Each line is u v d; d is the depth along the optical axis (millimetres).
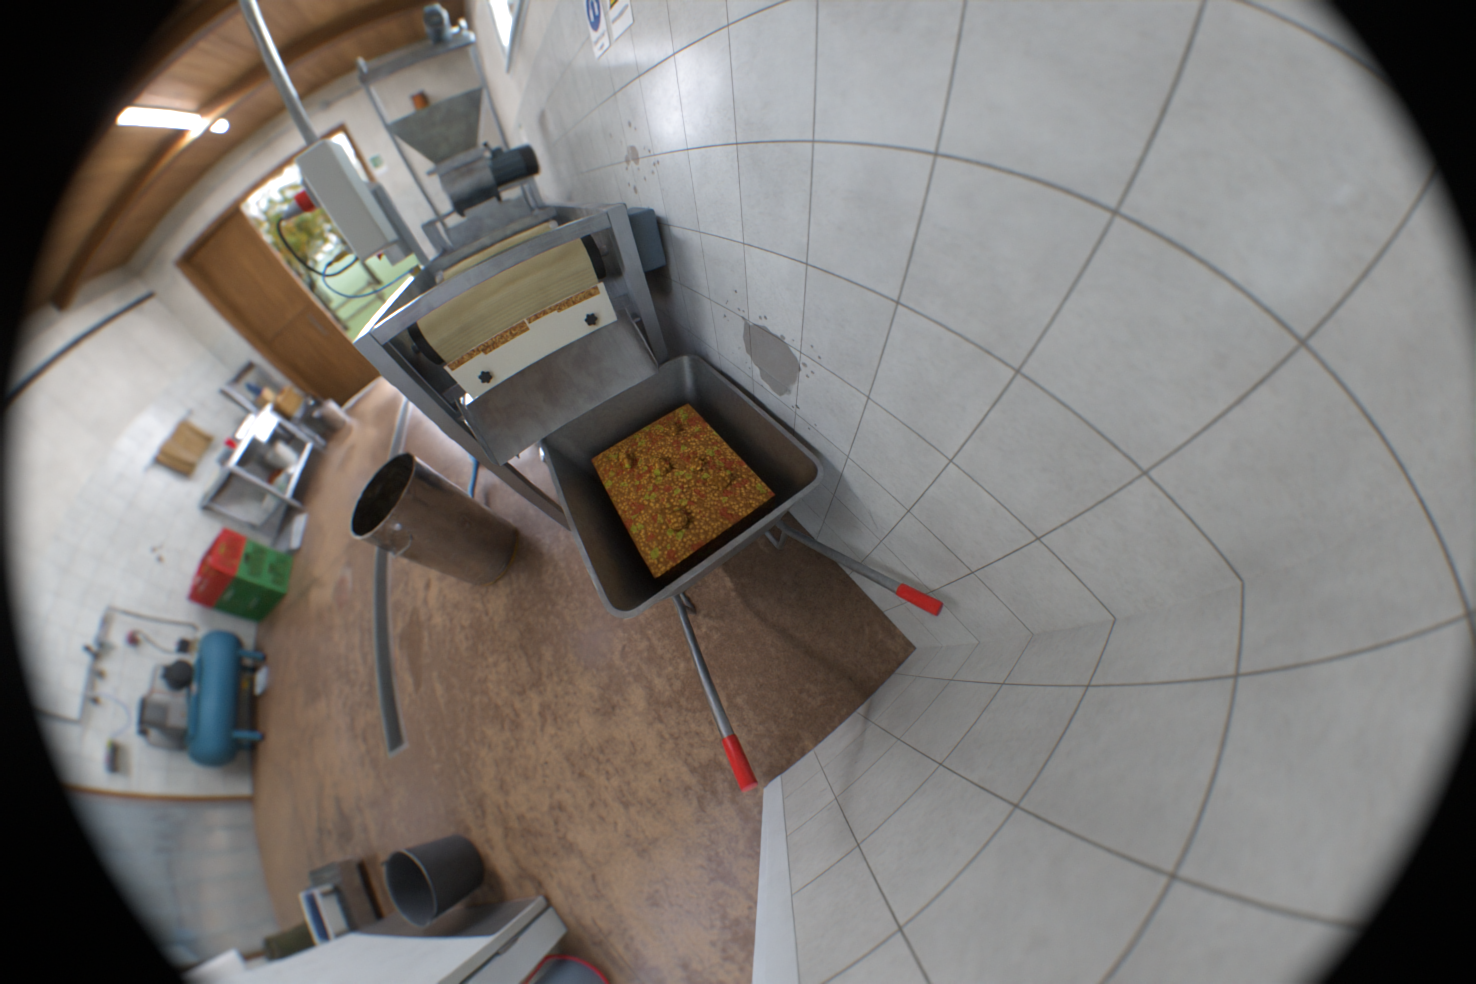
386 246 496
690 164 501
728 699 938
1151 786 102
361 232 413
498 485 1485
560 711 902
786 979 136
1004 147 163
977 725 394
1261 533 107
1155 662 190
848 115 243
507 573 1203
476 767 747
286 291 1211
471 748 785
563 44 420
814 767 701
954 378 383
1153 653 201
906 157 239
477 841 582
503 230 899
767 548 1236
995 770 280
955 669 631
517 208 1077
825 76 218
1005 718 354
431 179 1678
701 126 404
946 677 634
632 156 625
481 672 958
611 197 895
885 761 504
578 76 503
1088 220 151
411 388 512
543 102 774
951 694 549
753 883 593
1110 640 282
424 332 511
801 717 895
